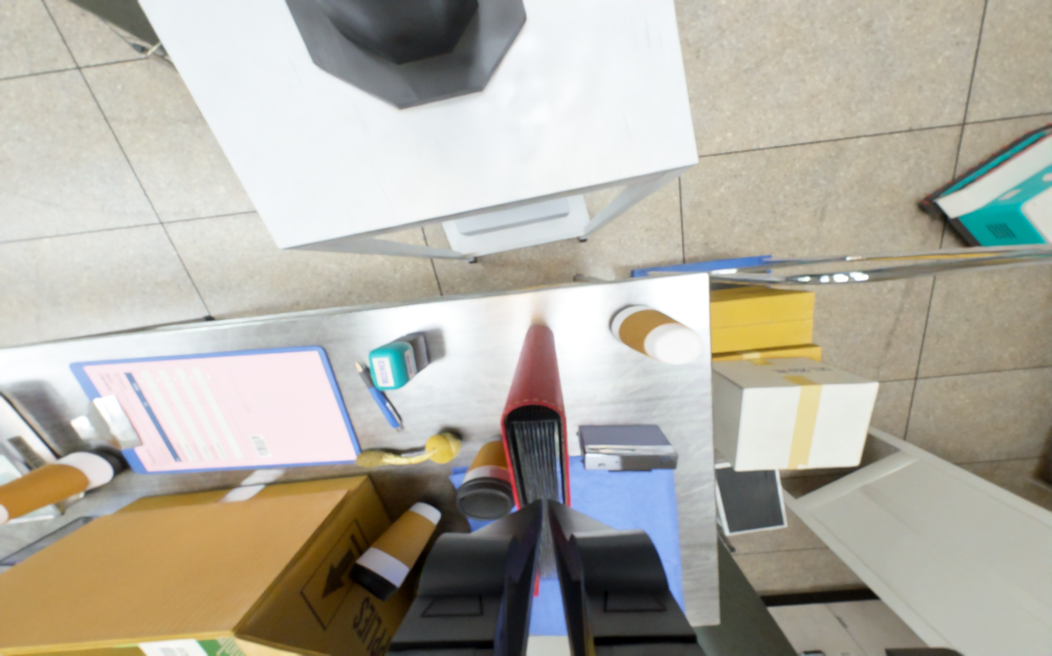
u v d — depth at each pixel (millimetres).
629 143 305
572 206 950
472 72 281
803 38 998
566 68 287
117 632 253
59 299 1270
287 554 306
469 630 58
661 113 297
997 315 1272
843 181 1124
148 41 829
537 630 485
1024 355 1324
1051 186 917
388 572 347
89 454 405
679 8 977
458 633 57
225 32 280
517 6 266
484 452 366
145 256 1216
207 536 344
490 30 271
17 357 378
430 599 66
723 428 789
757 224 1170
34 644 252
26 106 1065
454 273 1230
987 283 1232
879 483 1214
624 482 427
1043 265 1210
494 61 278
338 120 300
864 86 1036
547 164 311
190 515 381
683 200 1146
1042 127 1042
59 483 370
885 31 992
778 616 1627
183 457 417
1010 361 1333
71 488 378
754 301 840
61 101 1060
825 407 699
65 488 373
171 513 389
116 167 1121
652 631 57
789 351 871
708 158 1103
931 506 1073
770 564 1701
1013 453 1475
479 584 68
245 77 290
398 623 423
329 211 325
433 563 72
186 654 305
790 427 715
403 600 443
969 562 923
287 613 284
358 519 391
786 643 1005
